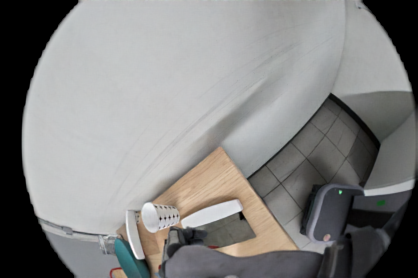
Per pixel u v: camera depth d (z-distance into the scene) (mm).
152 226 192
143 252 167
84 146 98
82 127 83
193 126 216
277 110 352
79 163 99
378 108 250
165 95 144
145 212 206
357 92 421
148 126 161
